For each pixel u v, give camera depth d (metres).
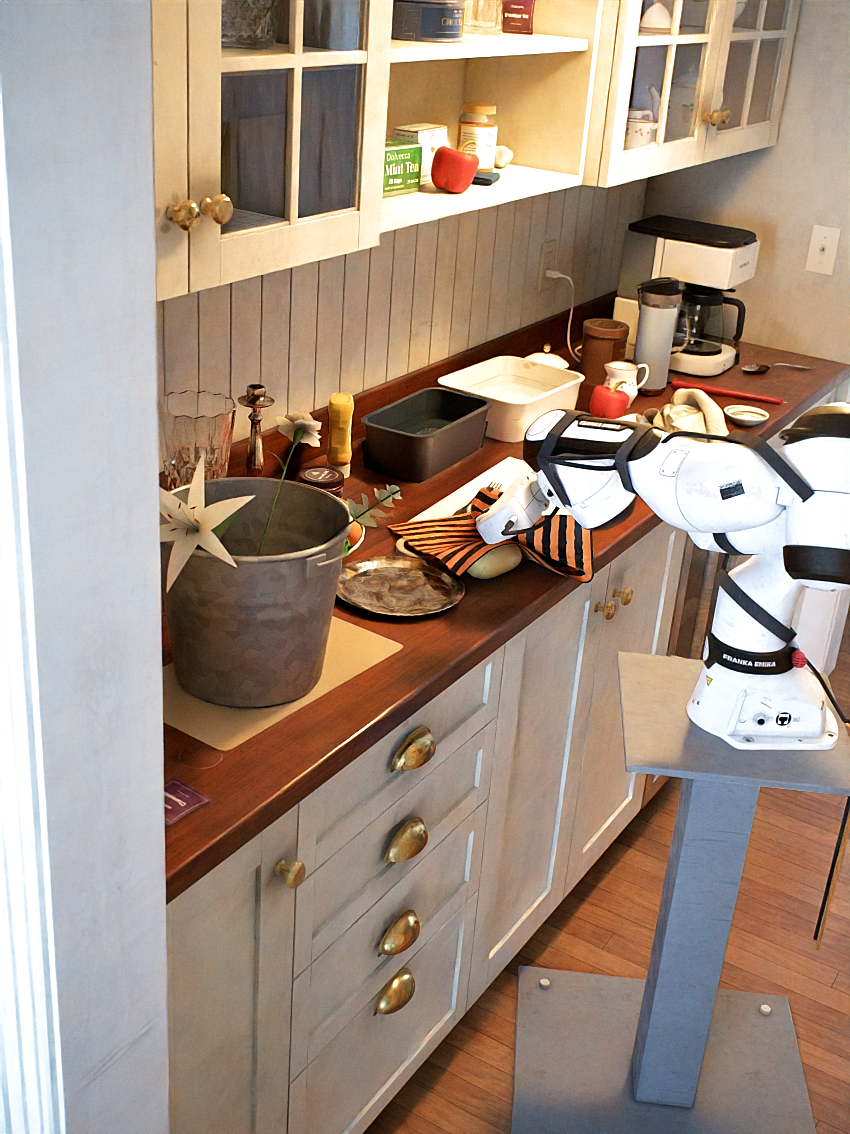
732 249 3.019
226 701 1.684
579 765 2.503
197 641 1.652
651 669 2.155
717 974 2.191
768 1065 2.421
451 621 1.950
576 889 2.853
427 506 2.335
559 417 1.821
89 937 1.219
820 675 2.035
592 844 2.716
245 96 1.936
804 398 3.071
